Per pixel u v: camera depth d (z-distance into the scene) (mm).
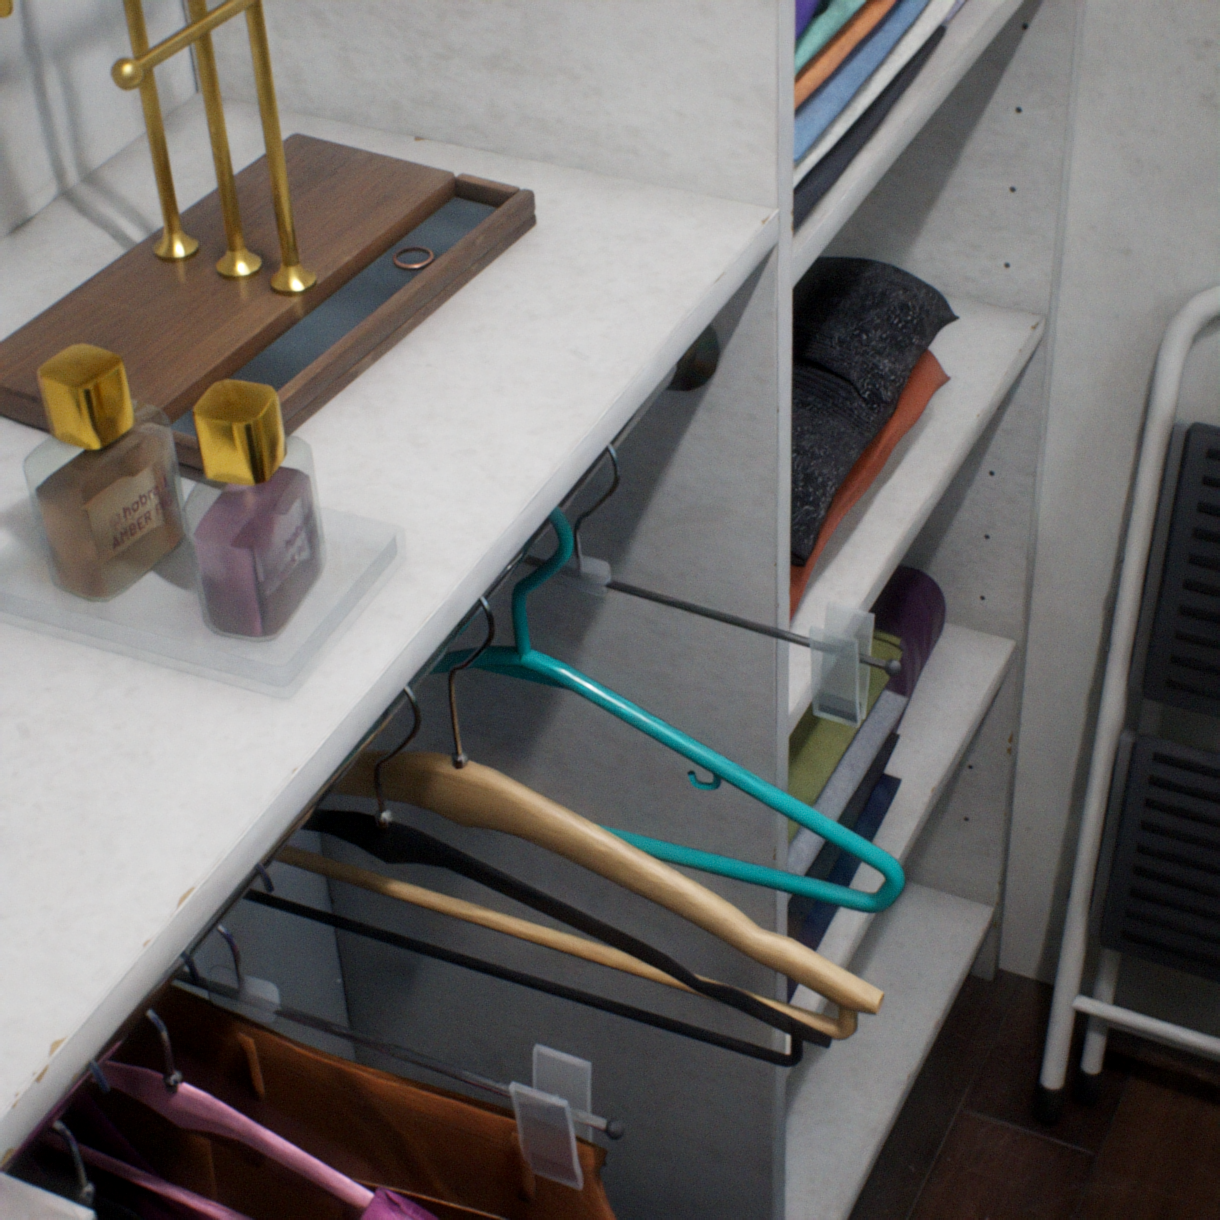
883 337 1526
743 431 1291
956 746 1890
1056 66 1668
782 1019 1067
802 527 1396
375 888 1251
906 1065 2046
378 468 1029
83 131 1243
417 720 1050
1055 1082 2094
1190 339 1742
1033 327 1778
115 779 878
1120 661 1878
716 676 1411
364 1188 1069
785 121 1172
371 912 1711
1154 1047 2180
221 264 1123
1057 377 1843
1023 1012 2219
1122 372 1814
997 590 1968
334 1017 1784
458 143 1263
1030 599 1977
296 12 1260
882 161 1340
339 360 1067
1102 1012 2041
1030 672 2030
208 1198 1137
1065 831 2121
